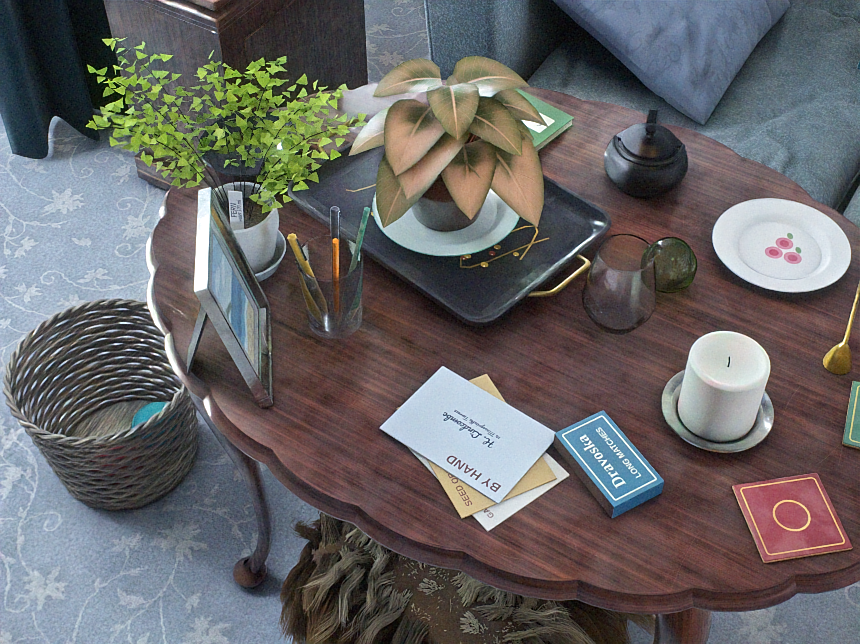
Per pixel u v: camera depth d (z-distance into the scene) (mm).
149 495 1997
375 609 1583
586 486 1274
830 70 2084
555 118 1685
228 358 1405
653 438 1319
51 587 1914
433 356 1404
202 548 1960
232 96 1429
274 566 1936
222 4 2117
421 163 1374
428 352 1408
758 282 1459
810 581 1208
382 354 1407
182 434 2072
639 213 1569
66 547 1964
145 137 1355
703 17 1987
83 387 2106
